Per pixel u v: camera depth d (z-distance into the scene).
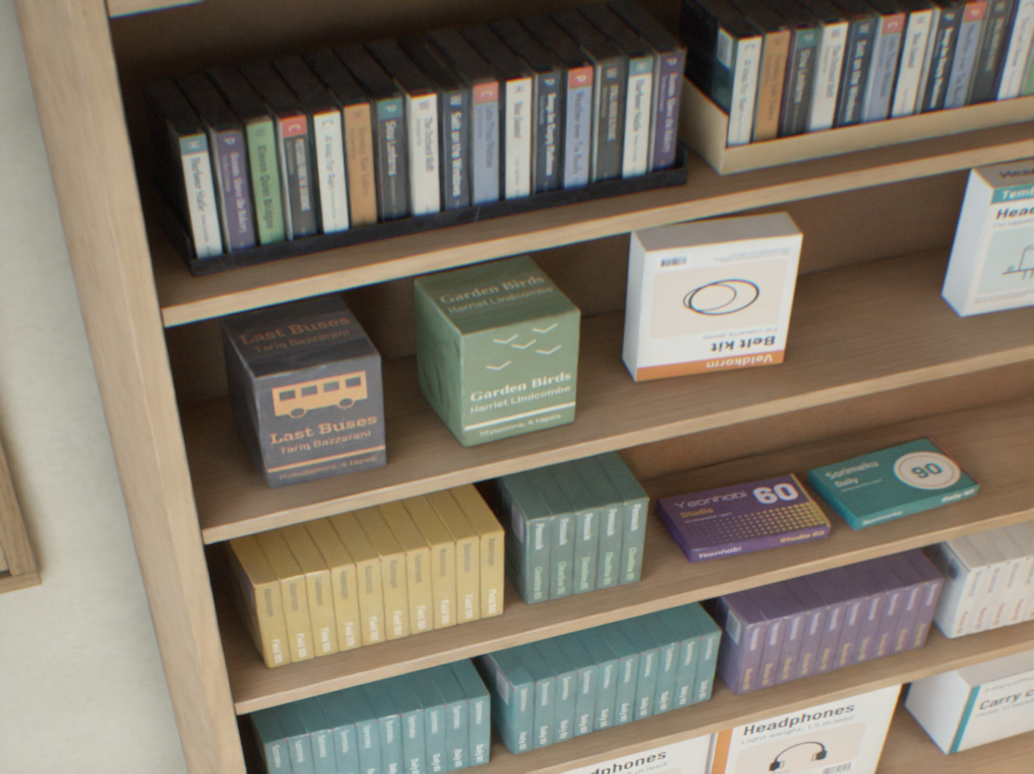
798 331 1.475
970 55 1.229
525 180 1.207
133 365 1.213
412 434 1.408
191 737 1.700
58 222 1.269
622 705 1.759
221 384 1.429
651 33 1.163
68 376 1.387
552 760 1.762
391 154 1.161
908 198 1.484
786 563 1.616
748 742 1.931
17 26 1.134
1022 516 1.656
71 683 1.682
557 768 1.761
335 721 1.656
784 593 1.739
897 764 2.070
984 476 1.678
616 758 1.779
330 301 1.330
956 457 1.693
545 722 1.738
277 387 1.291
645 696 1.760
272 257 1.195
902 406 1.704
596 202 1.232
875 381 1.441
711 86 1.222
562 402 1.391
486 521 1.501
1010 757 2.074
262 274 1.190
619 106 1.177
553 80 1.148
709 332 1.408
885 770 2.066
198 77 1.140
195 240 1.173
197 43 1.173
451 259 1.209
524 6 1.224
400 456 1.394
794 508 1.632
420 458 1.392
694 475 1.682
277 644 1.530
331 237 1.195
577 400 1.429
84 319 1.333
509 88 1.141
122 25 1.145
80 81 1.015
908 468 1.661
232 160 1.126
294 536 1.495
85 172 1.107
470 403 1.361
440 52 1.158
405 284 1.402
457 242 1.207
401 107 1.133
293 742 1.652
